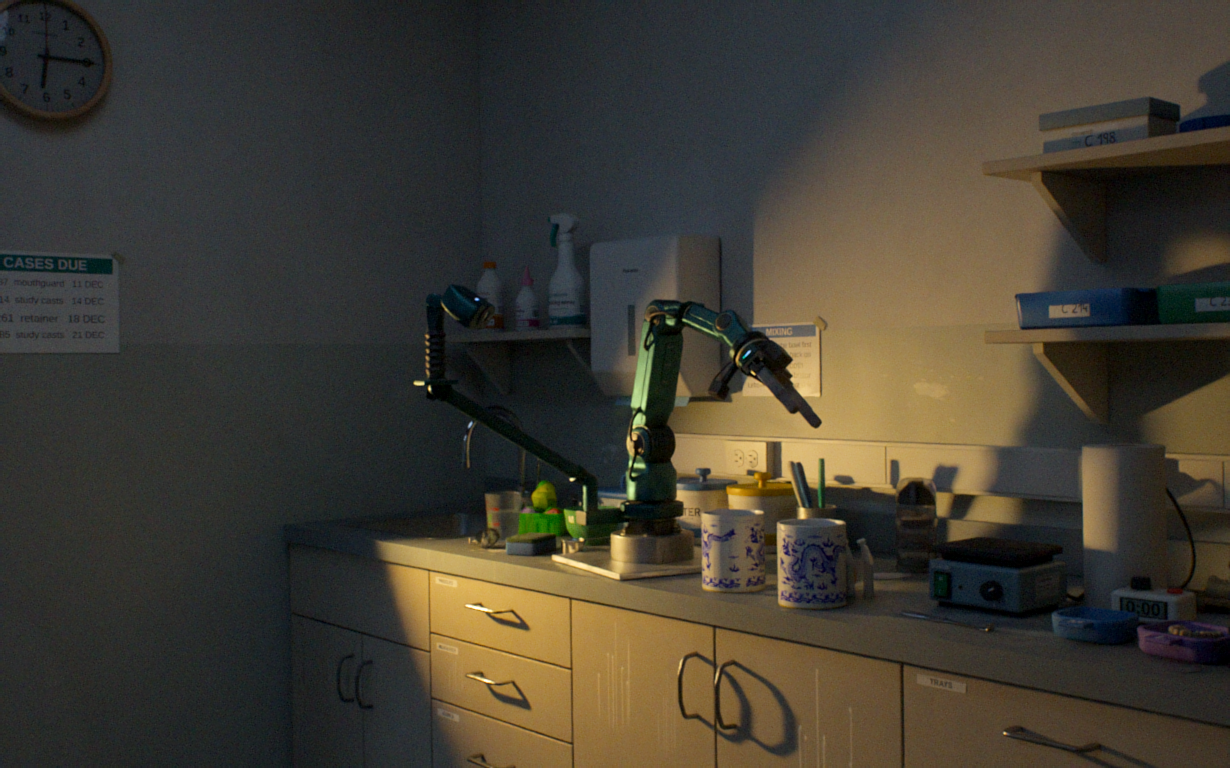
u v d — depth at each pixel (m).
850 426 2.528
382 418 3.257
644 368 2.310
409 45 3.309
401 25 3.294
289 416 3.095
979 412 2.309
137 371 2.862
